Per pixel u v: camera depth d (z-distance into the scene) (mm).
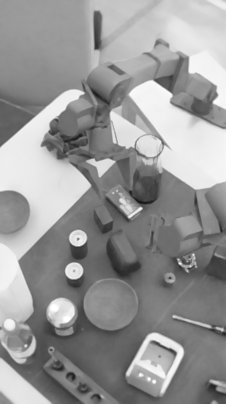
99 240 1314
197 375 1145
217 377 1142
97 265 1281
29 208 1304
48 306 1129
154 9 2807
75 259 1290
